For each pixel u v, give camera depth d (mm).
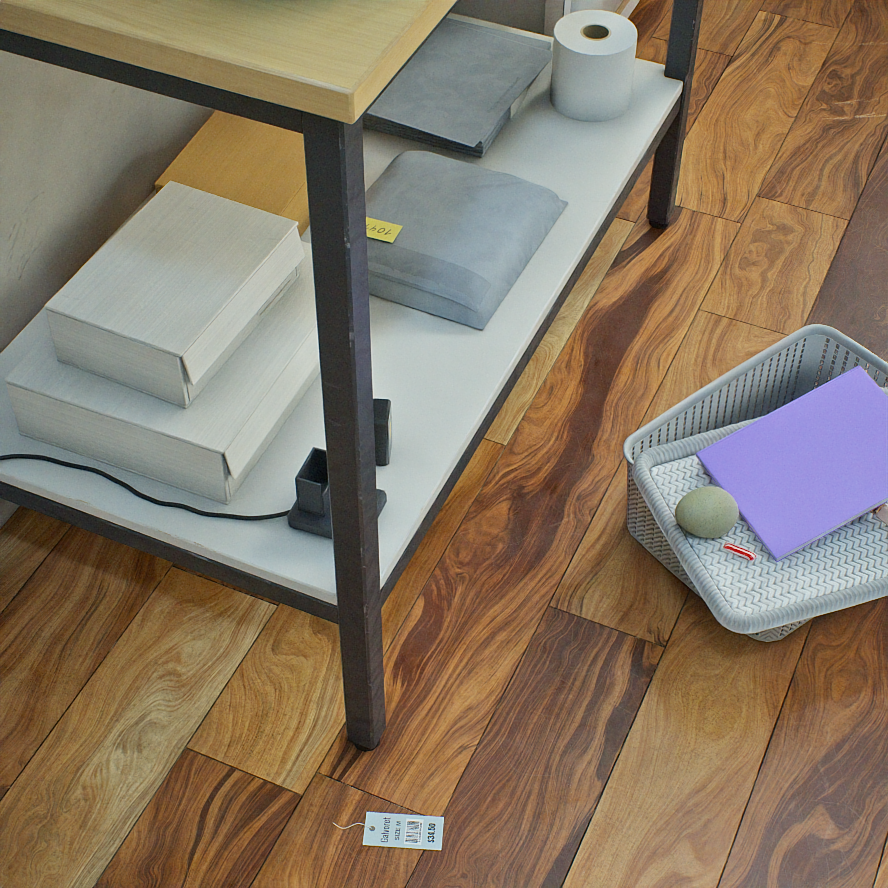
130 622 1894
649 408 2146
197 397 1656
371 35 1143
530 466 2071
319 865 1673
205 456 1619
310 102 1116
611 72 2092
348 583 1548
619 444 2099
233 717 1800
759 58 2738
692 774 1751
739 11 2844
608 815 1715
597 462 2076
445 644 1872
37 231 1921
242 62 1120
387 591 1633
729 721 1799
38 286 1960
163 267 1678
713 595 1722
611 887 1656
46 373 1680
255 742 1777
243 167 1940
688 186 2487
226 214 1741
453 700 1817
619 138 2119
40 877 1662
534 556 1966
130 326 1613
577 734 1786
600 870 1670
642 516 1938
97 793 1732
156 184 1917
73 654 1860
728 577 1756
